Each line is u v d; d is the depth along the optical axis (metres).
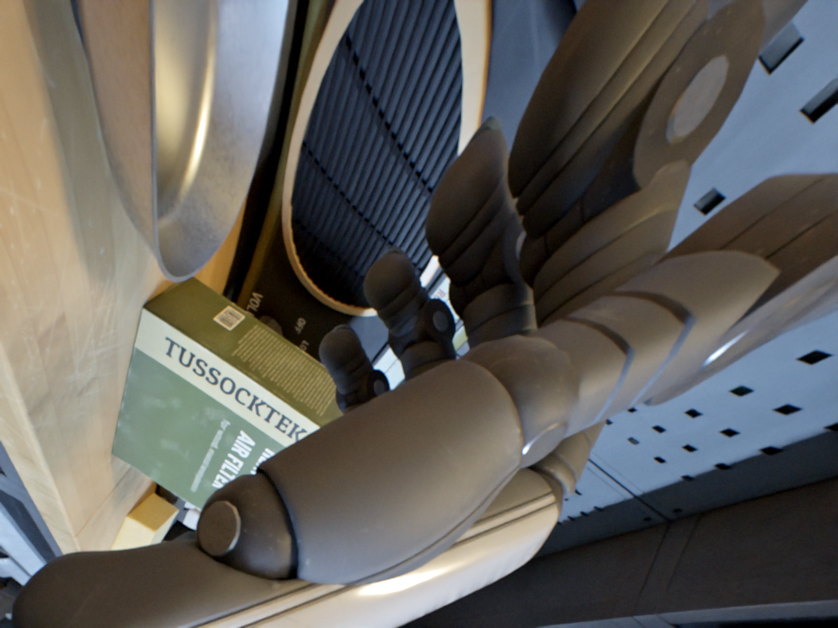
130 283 0.247
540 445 0.101
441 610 1.158
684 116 0.131
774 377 0.534
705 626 0.611
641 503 0.700
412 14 0.256
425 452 0.091
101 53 0.151
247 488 0.097
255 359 0.296
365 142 0.275
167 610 0.092
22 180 0.162
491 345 0.098
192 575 0.095
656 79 0.130
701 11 0.131
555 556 0.900
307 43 0.277
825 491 0.600
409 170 0.275
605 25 0.128
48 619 0.097
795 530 0.585
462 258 0.160
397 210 0.288
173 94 0.194
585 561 0.816
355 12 0.262
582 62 0.130
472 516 0.101
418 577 0.107
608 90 0.130
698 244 0.108
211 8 0.201
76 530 0.456
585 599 0.764
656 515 0.707
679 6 0.129
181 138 0.206
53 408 0.262
